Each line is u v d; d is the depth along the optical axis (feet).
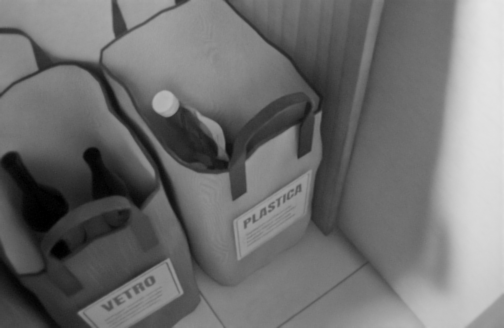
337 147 2.483
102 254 1.967
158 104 2.465
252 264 2.886
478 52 1.575
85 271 1.950
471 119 1.757
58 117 2.602
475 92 1.675
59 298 1.980
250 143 3.363
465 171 1.926
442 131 1.927
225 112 3.340
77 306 2.107
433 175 2.118
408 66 1.905
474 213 2.003
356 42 1.922
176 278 2.416
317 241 3.193
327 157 2.629
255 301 2.998
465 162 1.900
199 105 3.249
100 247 1.934
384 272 3.000
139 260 2.162
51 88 2.426
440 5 1.609
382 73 2.065
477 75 1.629
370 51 1.944
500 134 1.671
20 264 2.231
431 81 1.838
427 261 2.510
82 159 2.941
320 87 2.328
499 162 1.741
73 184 3.051
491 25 1.475
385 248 2.834
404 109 2.063
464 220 2.084
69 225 1.601
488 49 1.533
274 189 2.388
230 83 3.101
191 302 2.865
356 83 2.067
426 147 2.064
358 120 2.407
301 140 2.188
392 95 2.084
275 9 2.302
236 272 2.870
